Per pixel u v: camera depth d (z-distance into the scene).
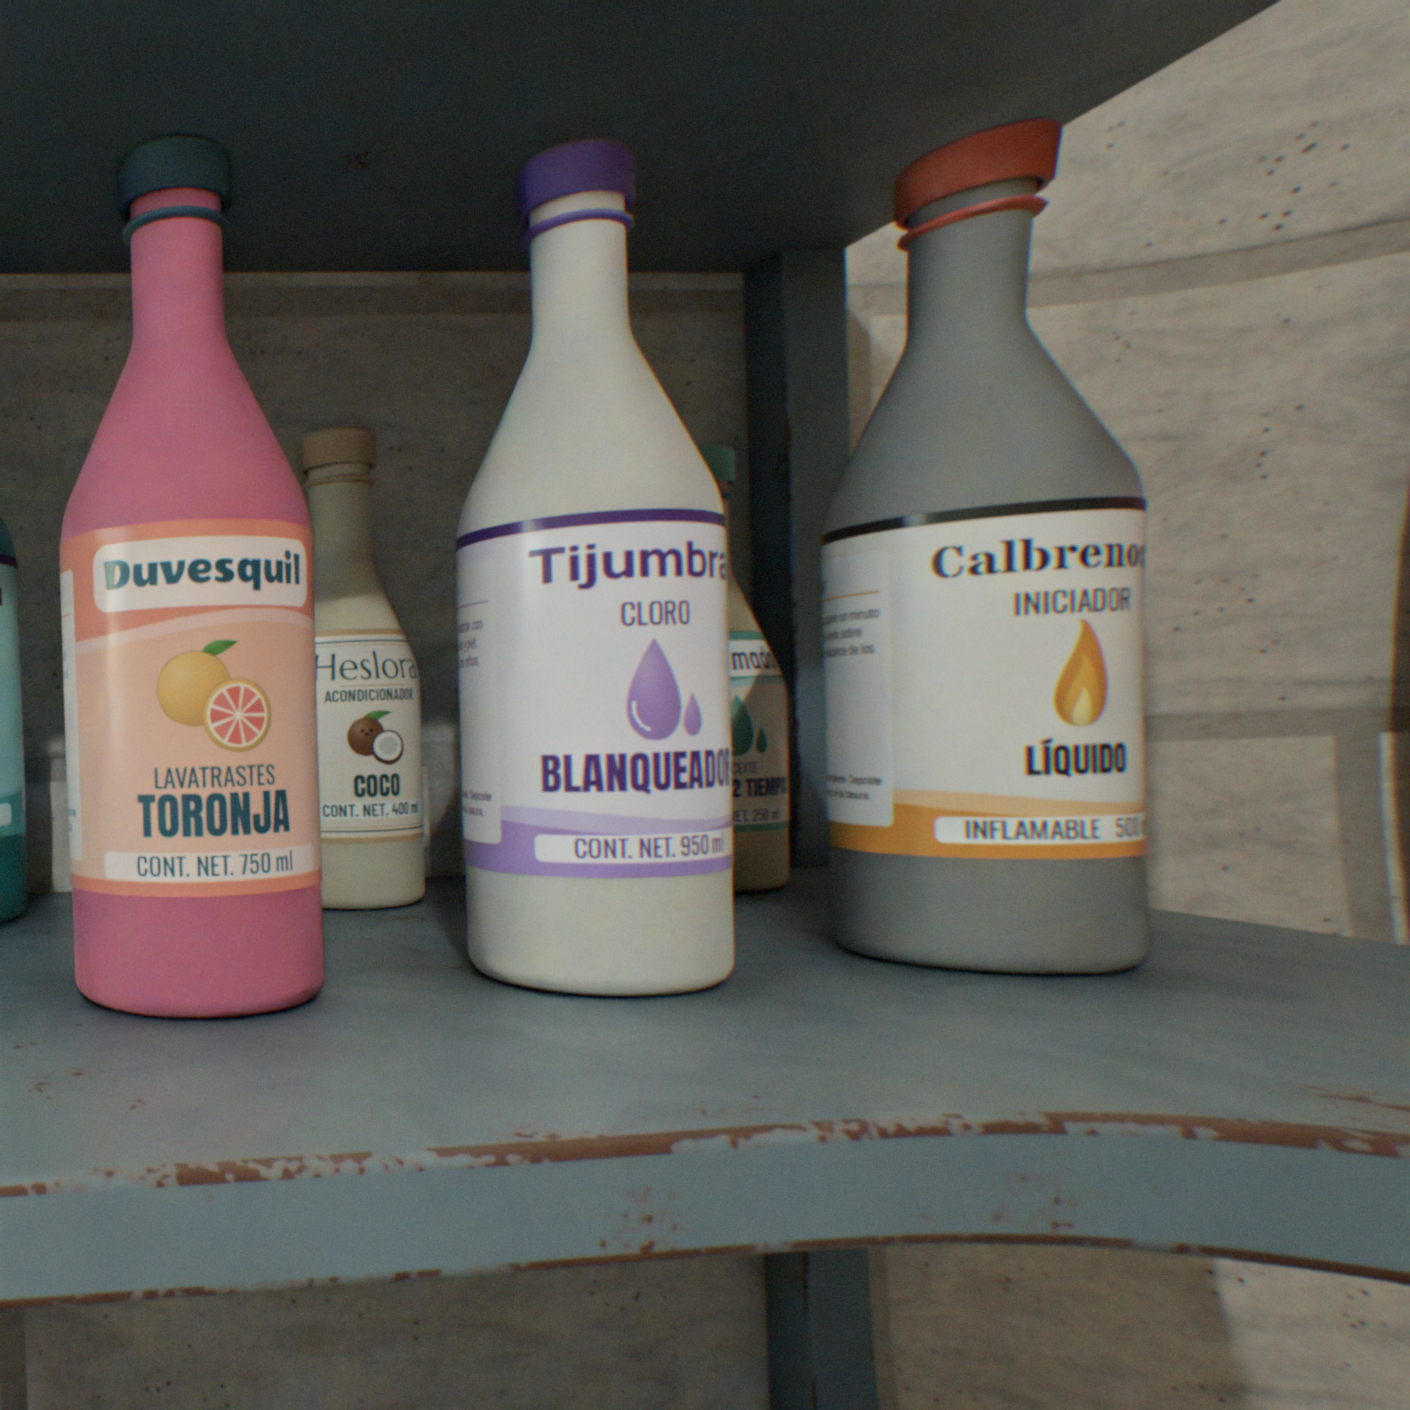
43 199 0.496
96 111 0.426
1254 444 0.636
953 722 0.342
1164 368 0.632
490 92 0.421
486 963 0.354
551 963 0.335
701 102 0.433
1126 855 0.337
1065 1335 0.636
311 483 0.513
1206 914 0.639
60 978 0.379
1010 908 0.338
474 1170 0.218
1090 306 0.629
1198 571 0.636
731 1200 0.222
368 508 0.514
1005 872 0.338
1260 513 0.637
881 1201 0.225
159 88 0.412
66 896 0.565
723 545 0.337
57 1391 0.594
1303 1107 0.242
